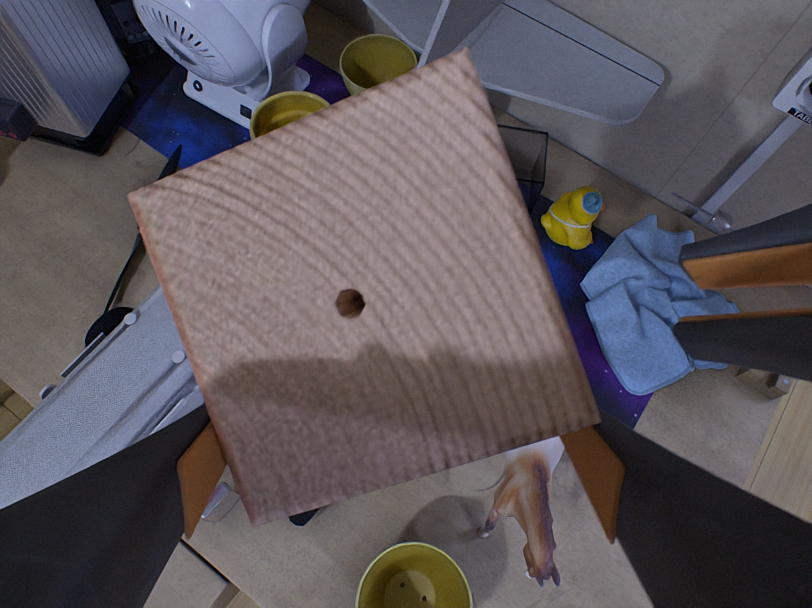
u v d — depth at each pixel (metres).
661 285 0.681
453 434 0.112
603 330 0.657
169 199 0.117
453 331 0.110
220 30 0.596
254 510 0.120
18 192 0.707
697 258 0.110
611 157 0.754
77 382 0.395
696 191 0.712
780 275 0.106
